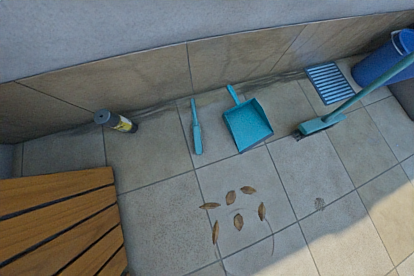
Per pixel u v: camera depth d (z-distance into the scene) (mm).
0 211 191
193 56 396
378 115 709
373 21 507
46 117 423
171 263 443
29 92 310
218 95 657
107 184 460
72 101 397
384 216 547
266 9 323
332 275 467
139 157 541
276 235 496
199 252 461
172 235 470
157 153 552
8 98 302
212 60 443
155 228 472
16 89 289
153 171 530
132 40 290
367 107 718
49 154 512
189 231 478
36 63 258
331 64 785
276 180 559
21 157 499
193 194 518
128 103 522
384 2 422
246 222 502
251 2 293
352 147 635
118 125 445
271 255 474
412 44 617
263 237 491
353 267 479
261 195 536
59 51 254
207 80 558
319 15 396
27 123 416
